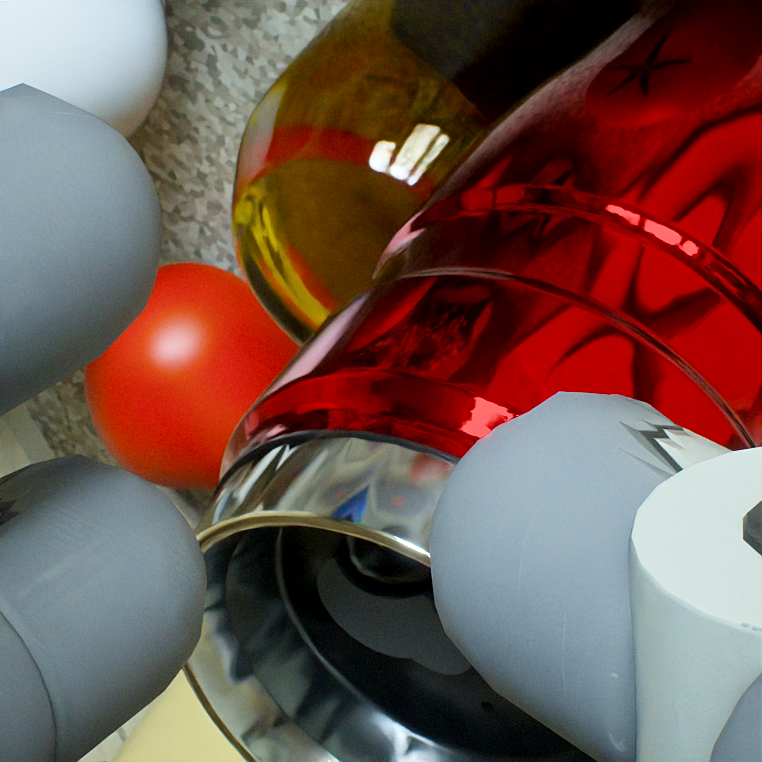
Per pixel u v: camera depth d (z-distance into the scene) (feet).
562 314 0.957
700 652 0.427
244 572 1.015
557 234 1.012
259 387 1.754
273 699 1.051
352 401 0.943
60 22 1.544
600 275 0.989
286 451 0.943
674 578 0.434
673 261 1.005
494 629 0.492
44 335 0.447
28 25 1.528
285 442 0.951
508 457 0.503
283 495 0.914
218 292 1.764
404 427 0.921
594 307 0.967
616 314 0.971
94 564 0.491
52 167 0.452
